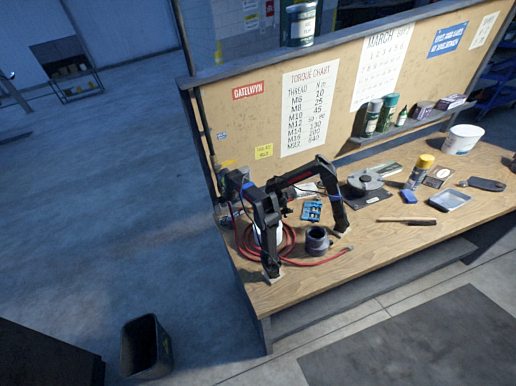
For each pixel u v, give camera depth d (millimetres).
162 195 3222
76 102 9083
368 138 1292
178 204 3002
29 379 1101
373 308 1663
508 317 1472
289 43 852
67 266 2556
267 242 840
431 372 1350
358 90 1154
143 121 5776
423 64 1178
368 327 1577
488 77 2802
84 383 1429
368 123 1235
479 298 1579
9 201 3964
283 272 1050
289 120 1139
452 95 1355
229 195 996
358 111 1243
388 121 1255
